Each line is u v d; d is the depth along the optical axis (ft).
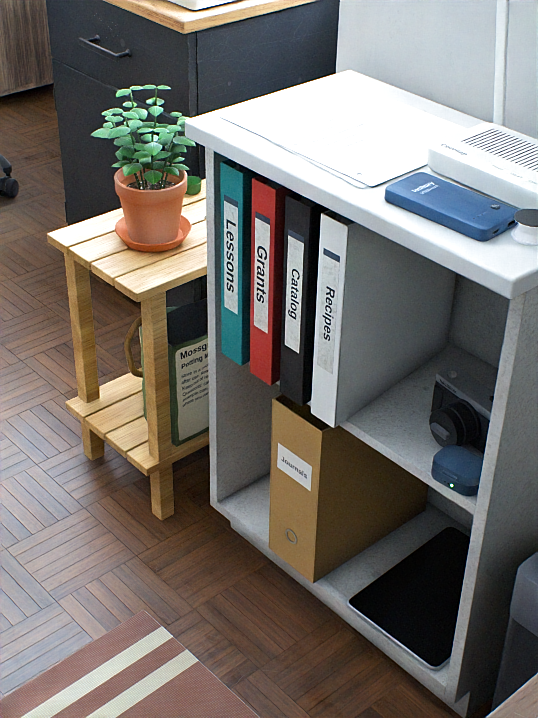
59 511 6.161
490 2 4.518
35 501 6.225
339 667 5.296
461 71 4.760
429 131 4.523
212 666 5.285
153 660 5.286
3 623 5.482
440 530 5.678
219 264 5.027
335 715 5.068
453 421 4.477
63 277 8.298
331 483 5.056
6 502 6.214
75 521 6.096
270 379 4.925
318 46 6.907
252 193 4.520
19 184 9.600
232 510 5.769
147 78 6.636
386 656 5.357
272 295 4.677
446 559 5.469
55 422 6.828
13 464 6.488
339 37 5.238
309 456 4.960
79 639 5.406
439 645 5.015
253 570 5.813
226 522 6.113
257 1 6.423
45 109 11.025
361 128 4.536
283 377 4.841
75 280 5.826
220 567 5.827
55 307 7.942
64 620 5.504
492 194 4.012
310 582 5.397
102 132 5.227
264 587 5.715
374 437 4.654
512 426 4.033
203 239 5.666
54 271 8.370
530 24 4.413
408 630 5.084
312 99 4.791
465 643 4.635
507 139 4.233
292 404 5.130
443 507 5.782
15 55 10.880
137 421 6.156
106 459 6.543
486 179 3.997
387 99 4.809
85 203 7.781
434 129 4.541
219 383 5.402
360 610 5.179
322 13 6.805
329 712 5.081
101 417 6.180
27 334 7.642
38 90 11.446
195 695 5.123
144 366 5.594
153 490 6.043
